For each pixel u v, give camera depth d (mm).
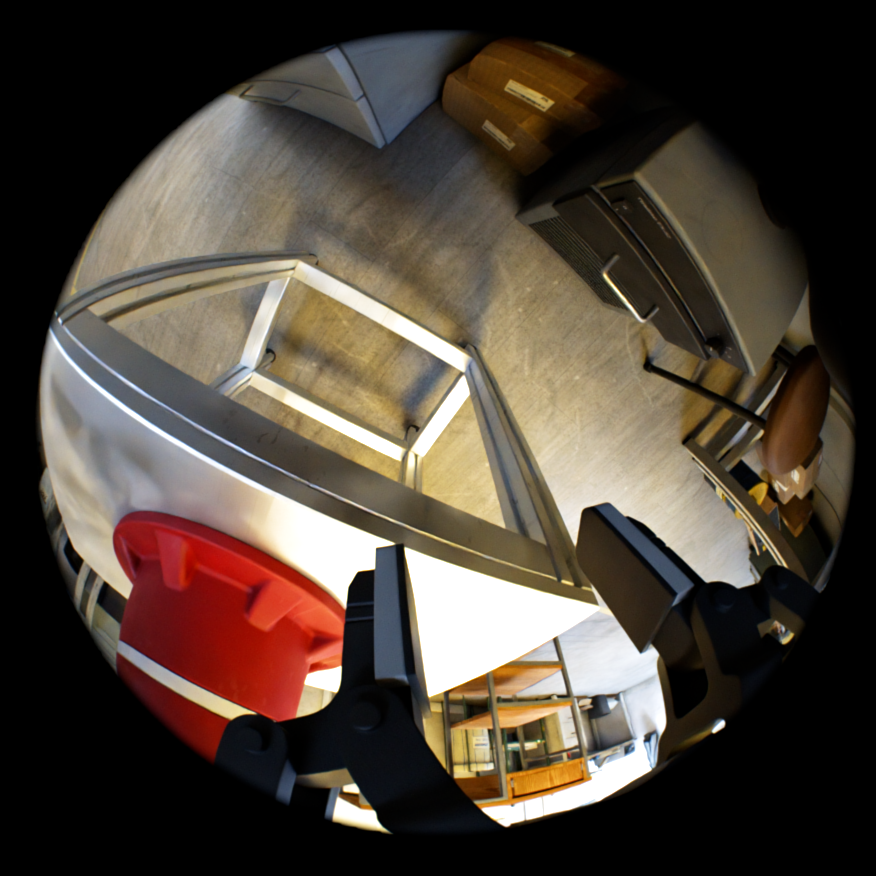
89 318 116
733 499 778
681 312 340
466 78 317
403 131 506
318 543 152
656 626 52
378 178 563
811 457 656
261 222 584
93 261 489
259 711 114
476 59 234
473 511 1053
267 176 527
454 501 1026
